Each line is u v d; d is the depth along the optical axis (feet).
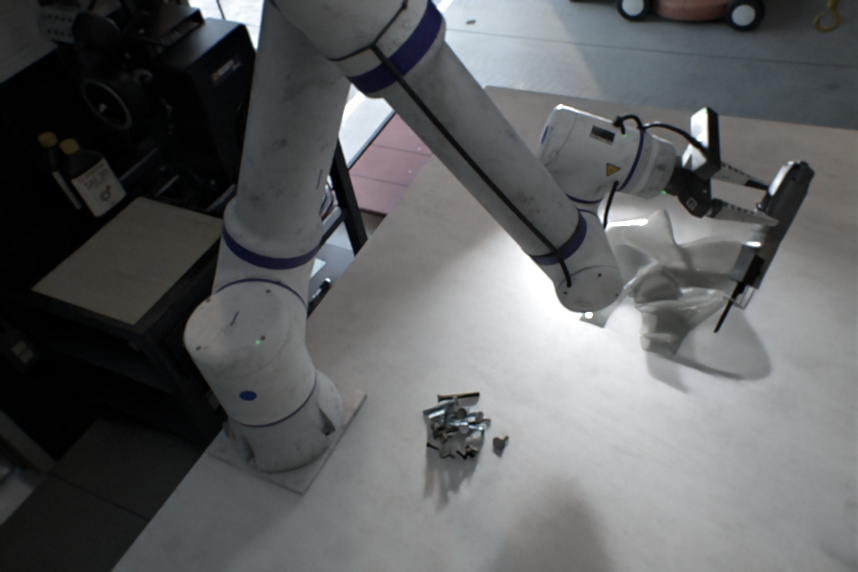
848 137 5.308
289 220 3.578
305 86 3.052
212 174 6.622
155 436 7.987
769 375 4.034
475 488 3.791
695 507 3.579
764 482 3.625
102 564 7.060
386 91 2.590
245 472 4.052
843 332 4.170
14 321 7.149
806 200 4.930
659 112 5.844
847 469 3.626
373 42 2.411
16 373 7.322
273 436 3.827
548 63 12.217
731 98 10.805
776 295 4.409
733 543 3.445
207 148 6.364
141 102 6.018
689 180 3.638
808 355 4.093
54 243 6.730
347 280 4.999
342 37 2.429
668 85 11.271
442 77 2.651
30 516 7.539
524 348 4.379
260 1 15.456
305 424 3.882
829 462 3.659
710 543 3.456
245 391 3.527
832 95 10.500
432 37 2.532
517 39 12.909
